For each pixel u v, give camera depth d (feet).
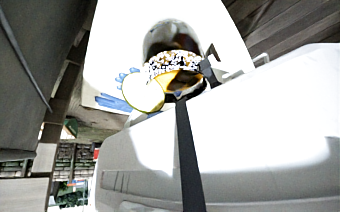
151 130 0.244
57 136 1.083
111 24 0.453
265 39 2.261
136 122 0.414
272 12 1.682
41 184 0.808
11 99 0.421
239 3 1.598
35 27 0.464
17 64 0.413
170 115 0.229
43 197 0.780
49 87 0.905
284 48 2.475
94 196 0.257
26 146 0.623
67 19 0.846
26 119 0.591
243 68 0.809
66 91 1.305
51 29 0.637
